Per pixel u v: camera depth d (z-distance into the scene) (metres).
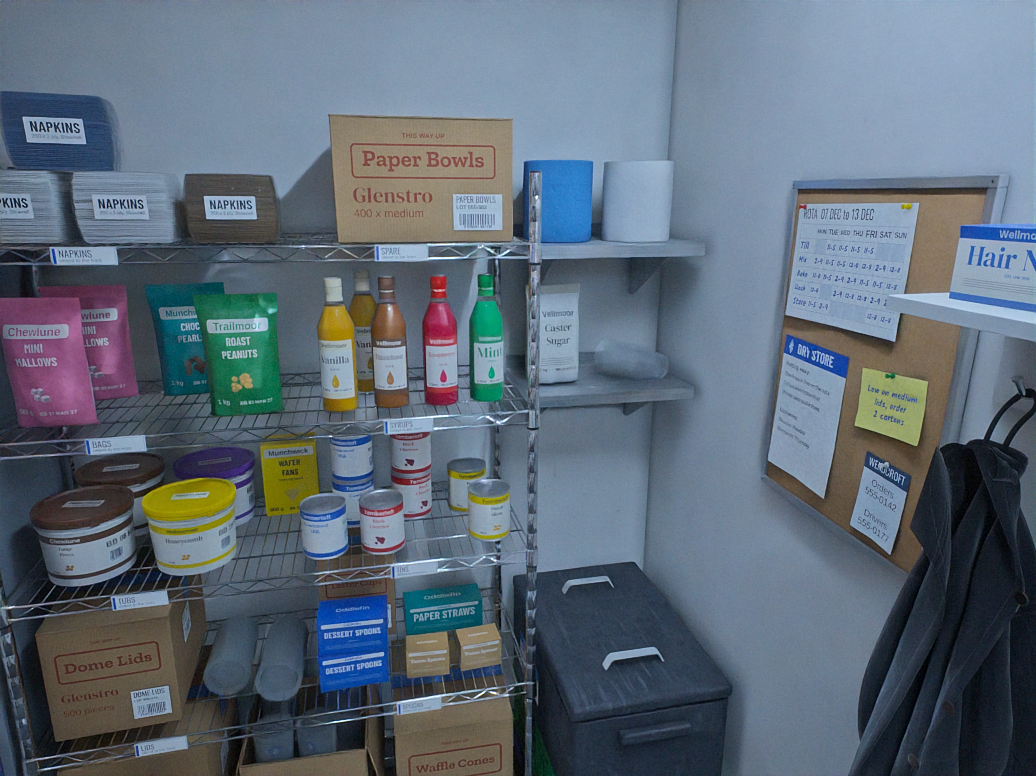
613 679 1.681
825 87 1.292
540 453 2.103
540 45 1.798
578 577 2.117
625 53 1.847
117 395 1.618
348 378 1.511
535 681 1.754
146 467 1.737
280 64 1.688
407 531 2.080
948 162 1.038
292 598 2.060
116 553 1.530
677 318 1.936
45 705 1.678
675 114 1.884
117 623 1.535
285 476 1.797
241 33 1.655
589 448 2.133
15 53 1.579
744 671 1.693
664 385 1.830
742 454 1.640
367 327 1.635
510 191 1.451
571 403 1.754
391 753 2.261
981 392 1.004
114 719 1.592
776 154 1.448
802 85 1.356
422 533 2.092
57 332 1.392
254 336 1.471
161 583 1.681
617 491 2.194
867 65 1.188
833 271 1.271
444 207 1.437
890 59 1.138
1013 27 0.933
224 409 1.495
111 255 1.296
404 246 1.400
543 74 1.818
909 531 1.133
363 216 1.415
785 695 1.529
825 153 1.300
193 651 1.783
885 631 0.999
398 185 1.410
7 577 1.533
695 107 1.774
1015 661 0.946
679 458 1.973
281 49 1.680
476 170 1.429
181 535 1.509
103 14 1.592
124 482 1.659
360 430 1.752
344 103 1.738
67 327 1.398
